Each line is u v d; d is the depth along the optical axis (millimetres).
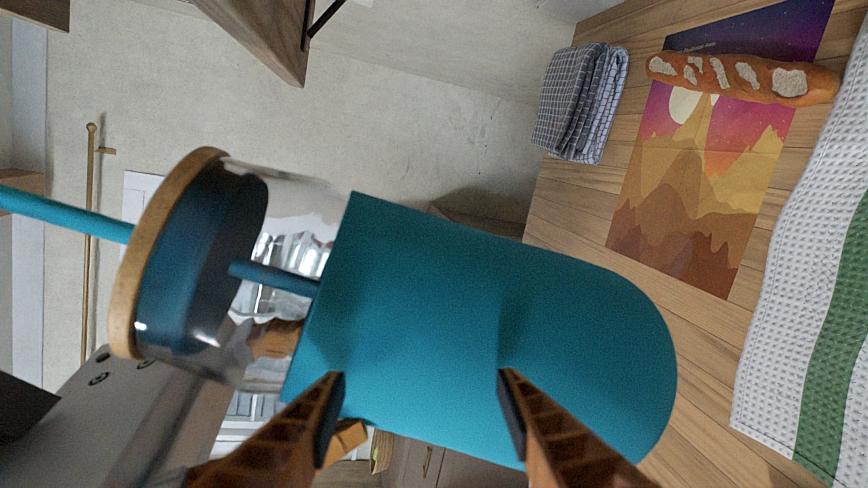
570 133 643
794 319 360
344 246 133
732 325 416
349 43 1503
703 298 451
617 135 632
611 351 151
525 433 100
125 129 1667
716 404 420
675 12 554
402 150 1937
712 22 493
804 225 364
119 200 1723
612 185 626
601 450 91
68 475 135
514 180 2100
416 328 133
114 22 1576
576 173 725
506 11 865
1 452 156
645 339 158
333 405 111
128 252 116
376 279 133
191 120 1712
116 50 1598
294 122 1803
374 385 135
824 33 374
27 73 1519
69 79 1587
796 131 384
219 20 273
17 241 1625
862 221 325
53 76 1573
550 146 704
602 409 147
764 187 405
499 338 140
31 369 1772
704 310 448
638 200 568
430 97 1908
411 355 133
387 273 135
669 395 158
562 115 662
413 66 1680
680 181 504
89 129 1565
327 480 2095
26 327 1720
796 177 379
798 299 360
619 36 664
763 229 400
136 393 169
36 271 1695
